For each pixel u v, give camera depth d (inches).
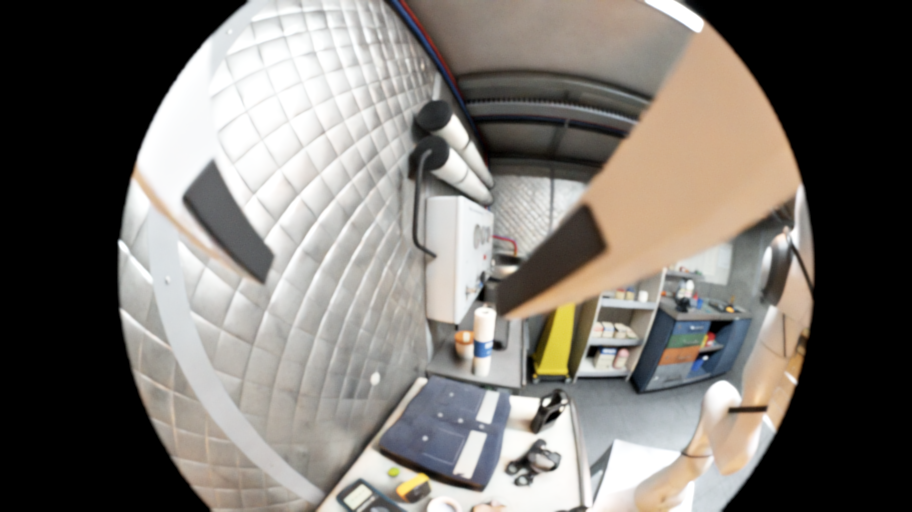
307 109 6.10
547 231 65.34
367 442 13.21
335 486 7.54
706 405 5.42
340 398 11.12
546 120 32.37
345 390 11.78
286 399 6.70
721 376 29.73
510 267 54.88
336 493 6.52
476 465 10.25
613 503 6.65
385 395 17.06
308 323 9.16
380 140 13.05
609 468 11.56
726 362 27.70
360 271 13.69
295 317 8.25
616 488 8.41
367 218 13.72
